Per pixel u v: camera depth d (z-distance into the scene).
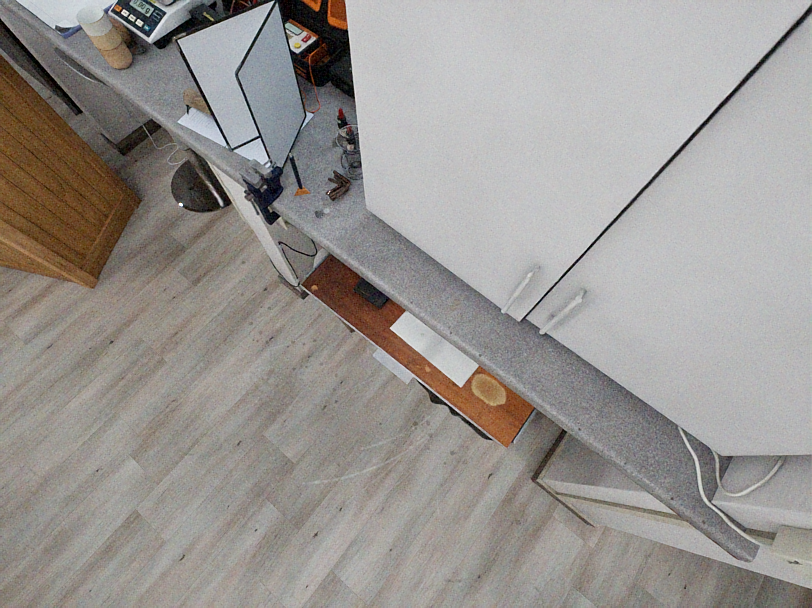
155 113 1.073
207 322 1.922
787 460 0.669
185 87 1.106
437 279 0.908
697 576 1.572
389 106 0.615
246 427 1.754
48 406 1.779
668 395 0.716
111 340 1.887
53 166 1.657
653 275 0.530
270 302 1.960
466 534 1.617
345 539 1.607
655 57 0.336
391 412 1.782
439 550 1.596
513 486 1.680
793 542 0.611
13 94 1.455
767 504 0.647
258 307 1.951
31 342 1.880
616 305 0.624
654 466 0.774
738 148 0.356
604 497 1.205
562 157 0.472
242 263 2.033
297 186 0.994
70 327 1.907
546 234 0.589
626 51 0.347
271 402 1.793
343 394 1.808
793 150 0.332
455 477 1.691
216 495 1.659
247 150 1.031
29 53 2.025
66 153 1.700
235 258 2.043
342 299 1.019
